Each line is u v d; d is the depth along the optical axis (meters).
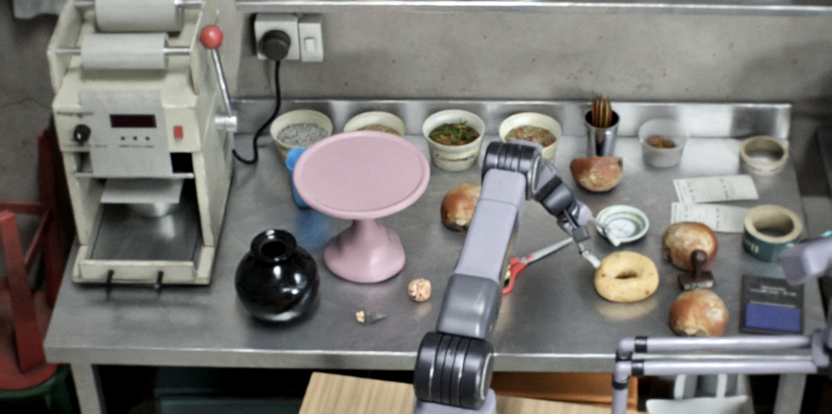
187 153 3.079
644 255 3.032
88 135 2.849
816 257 2.051
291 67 3.253
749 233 3.000
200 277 2.976
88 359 2.906
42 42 3.240
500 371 3.099
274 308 2.843
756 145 3.259
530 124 3.265
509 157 2.493
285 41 3.149
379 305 2.951
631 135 3.300
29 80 3.300
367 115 3.270
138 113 2.837
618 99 3.264
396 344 2.875
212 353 2.881
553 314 2.921
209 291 2.990
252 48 3.229
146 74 2.899
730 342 2.174
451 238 3.083
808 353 2.827
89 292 2.995
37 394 3.737
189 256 2.997
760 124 3.267
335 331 2.903
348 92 3.284
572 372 3.092
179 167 3.047
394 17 3.169
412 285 2.941
